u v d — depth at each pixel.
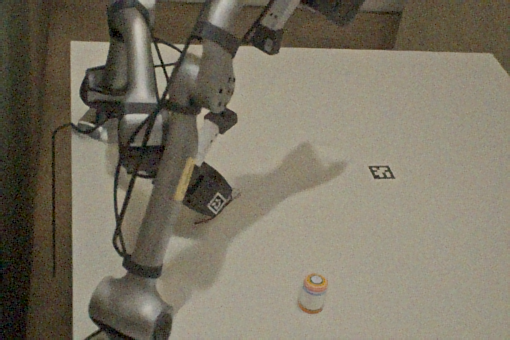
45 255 2.714
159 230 1.228
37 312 2.522
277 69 2.115
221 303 1.458
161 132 1.310
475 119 2.041
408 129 1.970
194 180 1.509
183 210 1.641
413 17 3.145
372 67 2.182
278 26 1.385
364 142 1.904
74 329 1.373
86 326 1.381
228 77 1.174
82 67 2.009
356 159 1.848
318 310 1.464
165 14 4.119
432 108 2.057
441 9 2.901
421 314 1.497
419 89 2.123
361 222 1.679
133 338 1.287
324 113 1.980
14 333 1.991
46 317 2.511
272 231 1.624
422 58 2.255
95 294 1.262
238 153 1.812
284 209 1.681
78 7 4.066
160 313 1.240
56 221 2.847
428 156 1.892
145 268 1.237
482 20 2.603
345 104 2.023
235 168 1.768
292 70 2.120
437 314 1.502
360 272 1.563
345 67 2.165
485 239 1.685
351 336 1.435
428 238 1.665
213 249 1.563
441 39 2.897
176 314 1.425
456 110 2.064
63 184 3.005
